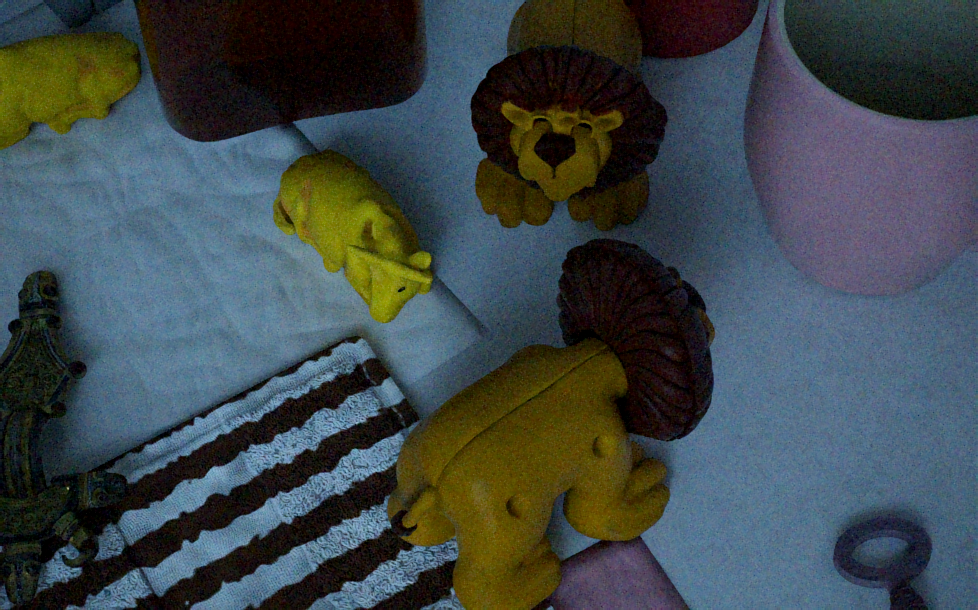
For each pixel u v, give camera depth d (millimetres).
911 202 448
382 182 536
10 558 443
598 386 424
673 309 411
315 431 475
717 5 549
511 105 468
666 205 528
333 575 447
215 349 498
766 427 477
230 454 471
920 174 440
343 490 463
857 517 459
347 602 443
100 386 491
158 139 549
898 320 499
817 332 497
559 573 439
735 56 566
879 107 526
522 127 473
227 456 470
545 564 438
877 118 429
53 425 483
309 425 476
